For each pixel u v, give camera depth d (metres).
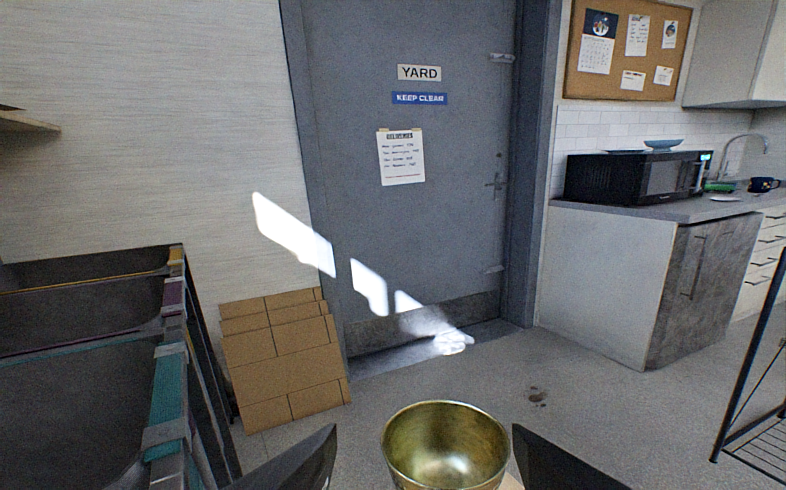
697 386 1.578
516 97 1.776
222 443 1.196
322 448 0.093
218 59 1.120
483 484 0.184
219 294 1.338
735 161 2.556
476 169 1.845
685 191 1.659
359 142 1.548
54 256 1.097
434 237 1.863
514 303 2.136
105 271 1.113
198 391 0.634
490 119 1.790
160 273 0.885
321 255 1.444
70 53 0.978
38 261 1.039
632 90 1.898
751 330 2.018
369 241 1.712
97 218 1.113
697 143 2.299
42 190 1.039
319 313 1.491
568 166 1.775
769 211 1.732
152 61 1.055
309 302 1.479
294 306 1.447
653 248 1.509
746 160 2.575
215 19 1.087
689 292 1.556
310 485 0.086
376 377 1.728
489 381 1.666
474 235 1.971
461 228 1.919
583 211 1.743
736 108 2.376
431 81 1.601
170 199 1.180
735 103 2.049
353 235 1.668
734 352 1.818
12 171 1.000
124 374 0.558
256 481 0.075
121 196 1.122
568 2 1.589
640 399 1.513
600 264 1.730
